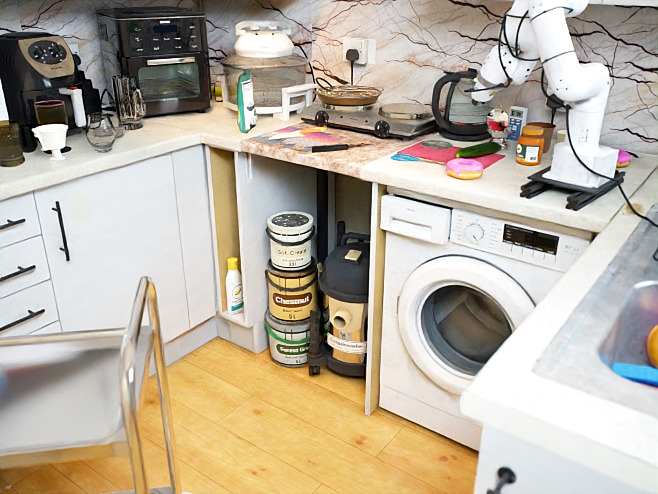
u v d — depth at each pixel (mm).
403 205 1805
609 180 1583
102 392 1209
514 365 917
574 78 1416
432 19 2179
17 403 1178
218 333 2648
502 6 2023
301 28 2519
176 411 2210
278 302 2348
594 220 1457
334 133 2162
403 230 1841
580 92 1432
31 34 1976
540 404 836
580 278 1170
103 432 1106
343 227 2378
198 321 2446
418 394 2073
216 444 2060
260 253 2376
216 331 2649
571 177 1557
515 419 830
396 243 1918
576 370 901
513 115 2057
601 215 1463
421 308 1919
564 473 813
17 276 1784
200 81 2350
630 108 1900
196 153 2220
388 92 2380
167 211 2178
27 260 1797
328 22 2434
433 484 1905
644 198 1569
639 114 1891
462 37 2137
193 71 2429
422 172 1757
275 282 2321
